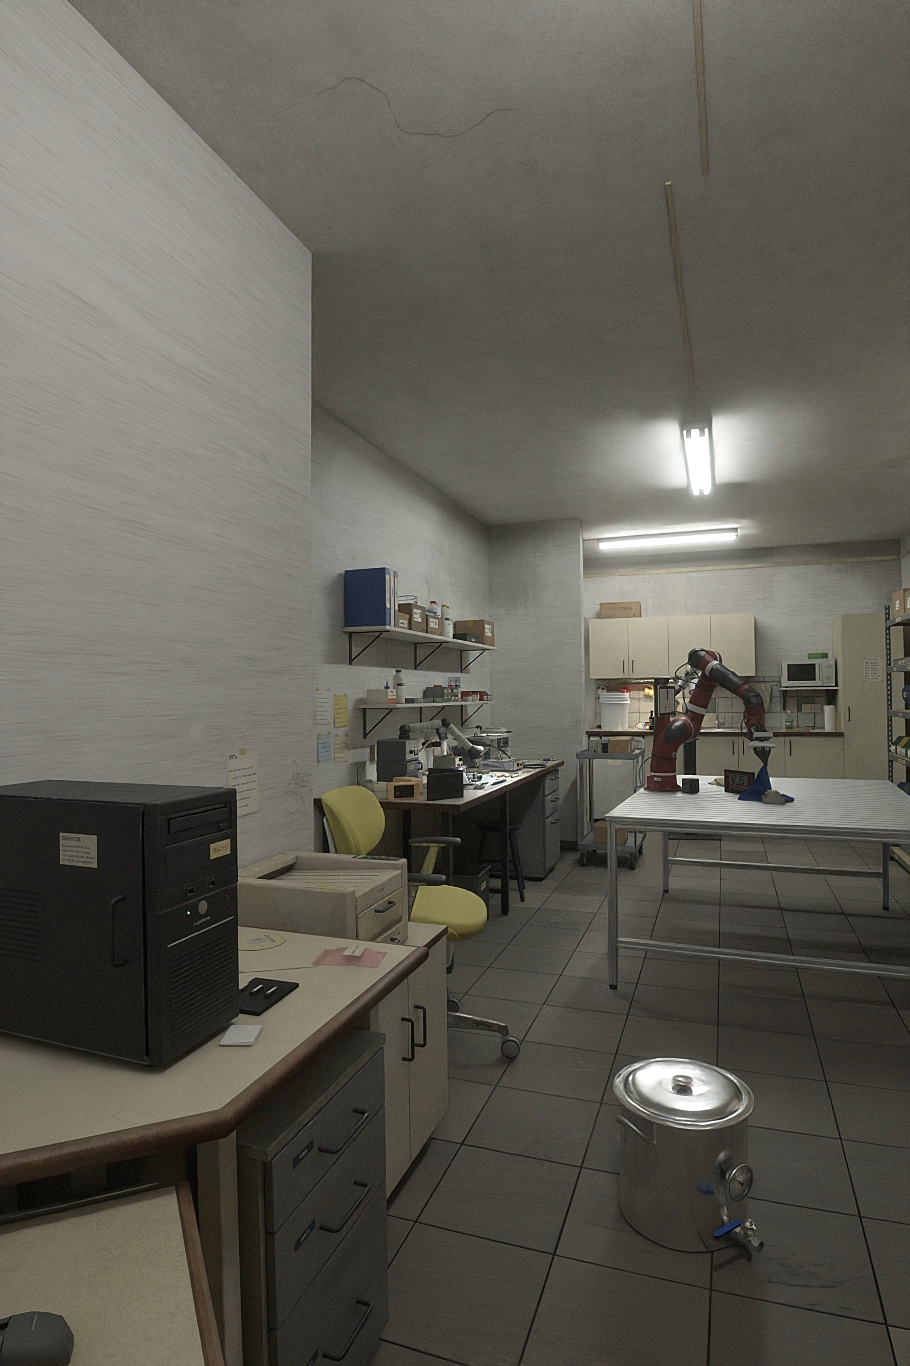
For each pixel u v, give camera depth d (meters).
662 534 6.704
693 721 4.055
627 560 7.820
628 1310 1.470
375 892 1.819
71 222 1.471
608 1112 2.215
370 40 1.577
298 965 1.419
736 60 1.629
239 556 2.001
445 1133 2.119
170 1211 0.850
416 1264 1.609
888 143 1.878
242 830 1.993
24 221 1.367
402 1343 1.399
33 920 1.073
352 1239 1.265
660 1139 1.655
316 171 1.997
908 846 5.142
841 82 1.683
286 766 2.201
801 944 3.673
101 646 1.545
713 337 2.981
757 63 1.636
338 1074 1.255
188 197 1.810
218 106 1.755
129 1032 1.010
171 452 1.753
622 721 7.388
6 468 1.336
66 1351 0.637
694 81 1.692
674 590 7.653
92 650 1.522
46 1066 1.017
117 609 1.589
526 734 6.216
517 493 5.332
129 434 1.626
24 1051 1.060
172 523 1.755
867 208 2.149
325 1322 1.171
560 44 1.592
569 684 6.099
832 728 6.709
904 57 1.604
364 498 4.149
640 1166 1.690
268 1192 1.050
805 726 7.005
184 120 1.796
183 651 1.786
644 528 6.498
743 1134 1.677
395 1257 1.631
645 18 1.523
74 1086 0.964
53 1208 0.847
